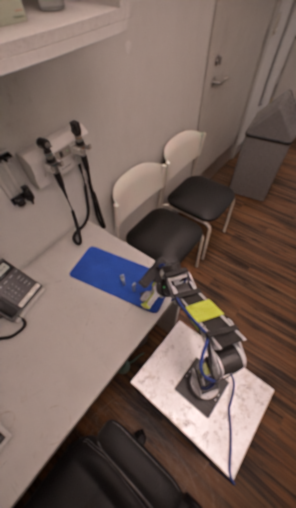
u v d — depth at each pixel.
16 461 0.732
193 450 1.299
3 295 0.964
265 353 1.573
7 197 0.905
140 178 1.447
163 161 1.670
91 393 0.827
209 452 0.748
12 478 0.712
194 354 0.916
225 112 2.085
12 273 1.000
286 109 1.794
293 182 2.565
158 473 0.666
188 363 0.898
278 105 1.773
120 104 1.112
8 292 0.976
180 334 0.962
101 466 0.839
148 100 1.246
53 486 0.838
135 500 0.792
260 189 2.297
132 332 0.947
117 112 1.122
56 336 0.946
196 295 0.666
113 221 1.555
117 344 0.922
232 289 1.851
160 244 1.501
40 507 0.811
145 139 1.389
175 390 0.848
